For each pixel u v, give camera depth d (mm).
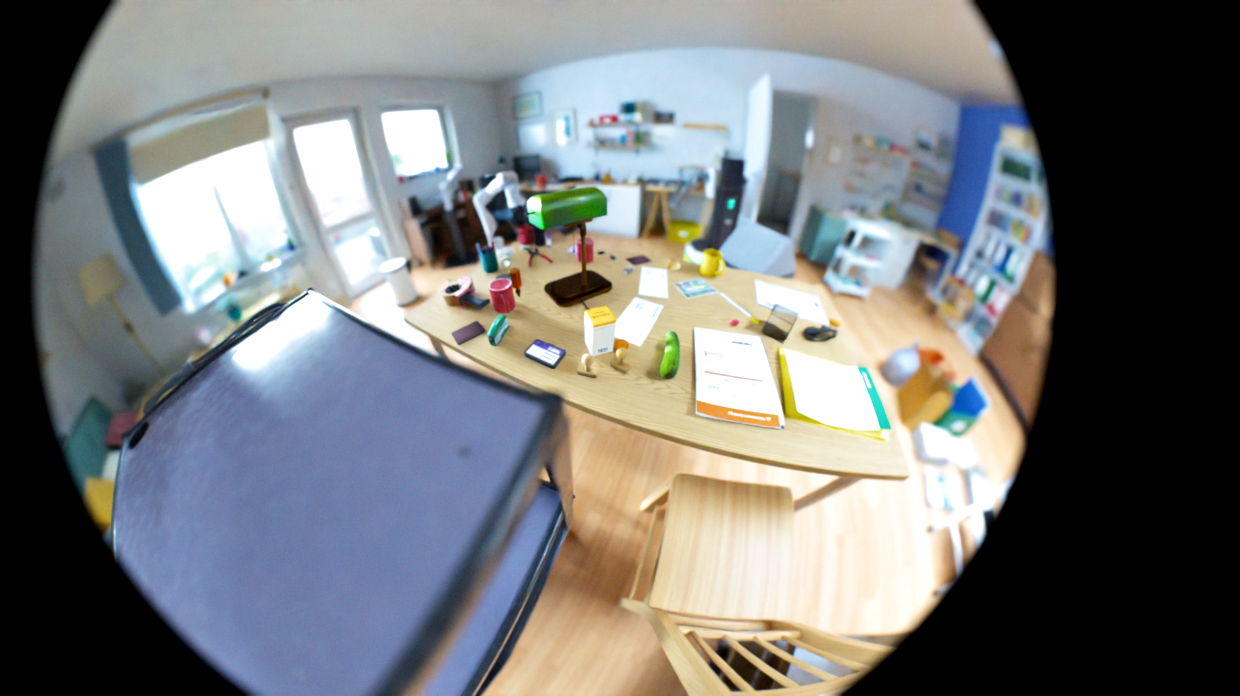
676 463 863
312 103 1534
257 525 71
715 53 1894
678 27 1567
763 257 988
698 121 2446
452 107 3022
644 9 1344
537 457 156
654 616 211
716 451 360
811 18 735
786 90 1656
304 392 207
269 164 1459
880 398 268
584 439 1056
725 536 340
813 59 1276
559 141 3549
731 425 386
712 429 391
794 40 1140
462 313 857
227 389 188
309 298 423
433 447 166
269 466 121
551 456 183
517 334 735
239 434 138
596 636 325
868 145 1232
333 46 1134
